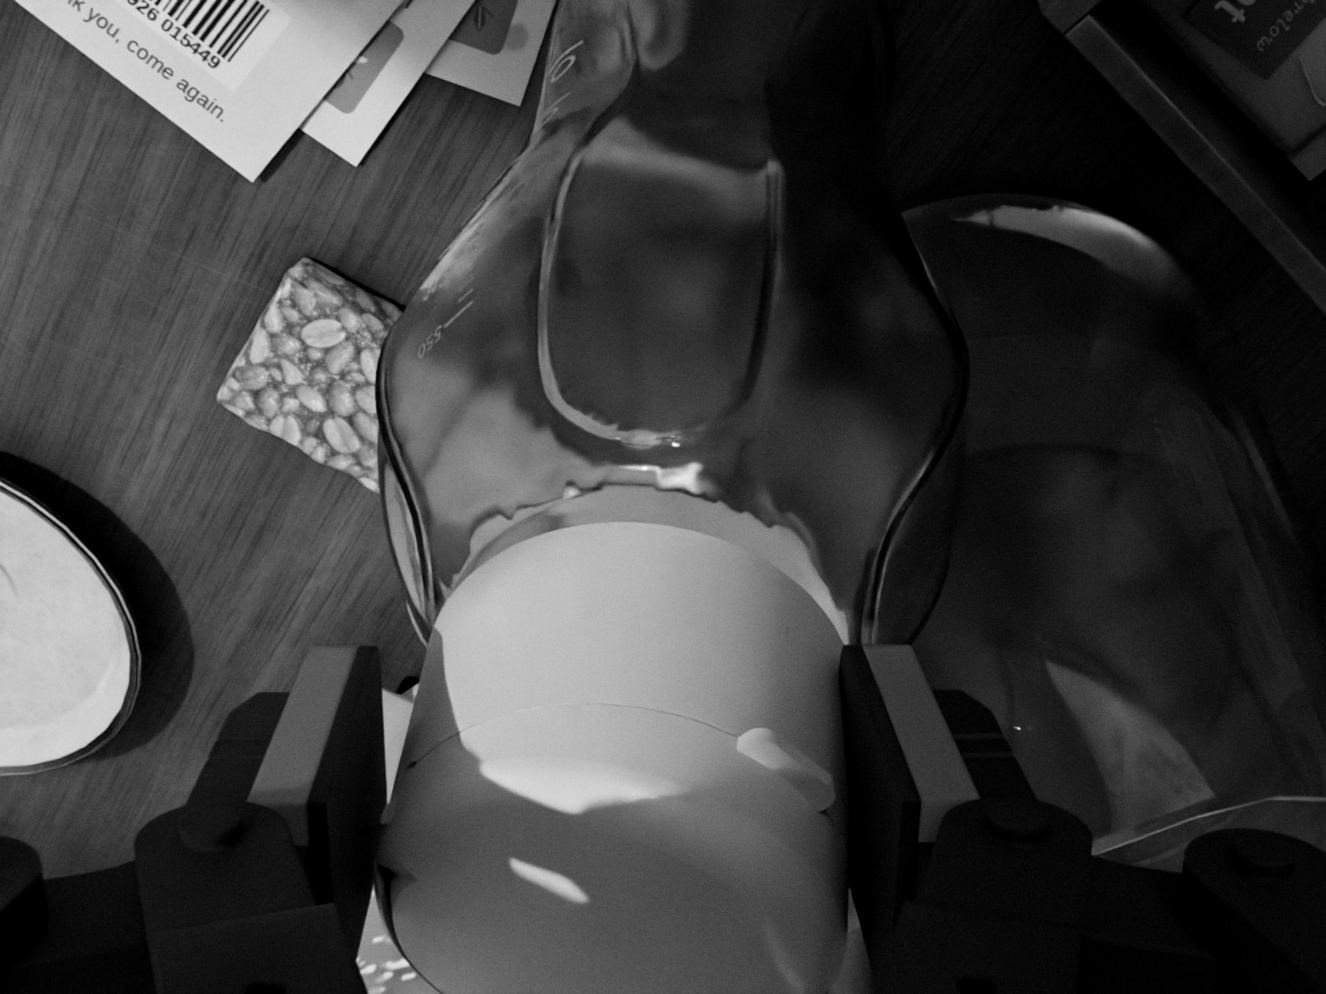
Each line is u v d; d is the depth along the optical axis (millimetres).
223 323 404
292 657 467
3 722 484
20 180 385
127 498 439
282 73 361
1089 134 356
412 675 467
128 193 385
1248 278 373
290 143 374
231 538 444
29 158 381
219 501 437
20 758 483
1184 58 338
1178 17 327
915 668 166
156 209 387
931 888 124
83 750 474
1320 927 119
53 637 464
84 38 359
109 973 124
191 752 494
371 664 167
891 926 144
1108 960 127
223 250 392
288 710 155
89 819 517
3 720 484
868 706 157
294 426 402
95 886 132
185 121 369
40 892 124
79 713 477
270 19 353
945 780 143
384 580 448
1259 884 124
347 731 151
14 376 418
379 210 382
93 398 420
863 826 160
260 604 457
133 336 408
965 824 134
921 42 348
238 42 357
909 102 356
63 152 380
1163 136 303
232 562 449
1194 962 125
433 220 382
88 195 386
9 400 423
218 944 107
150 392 418
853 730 166
